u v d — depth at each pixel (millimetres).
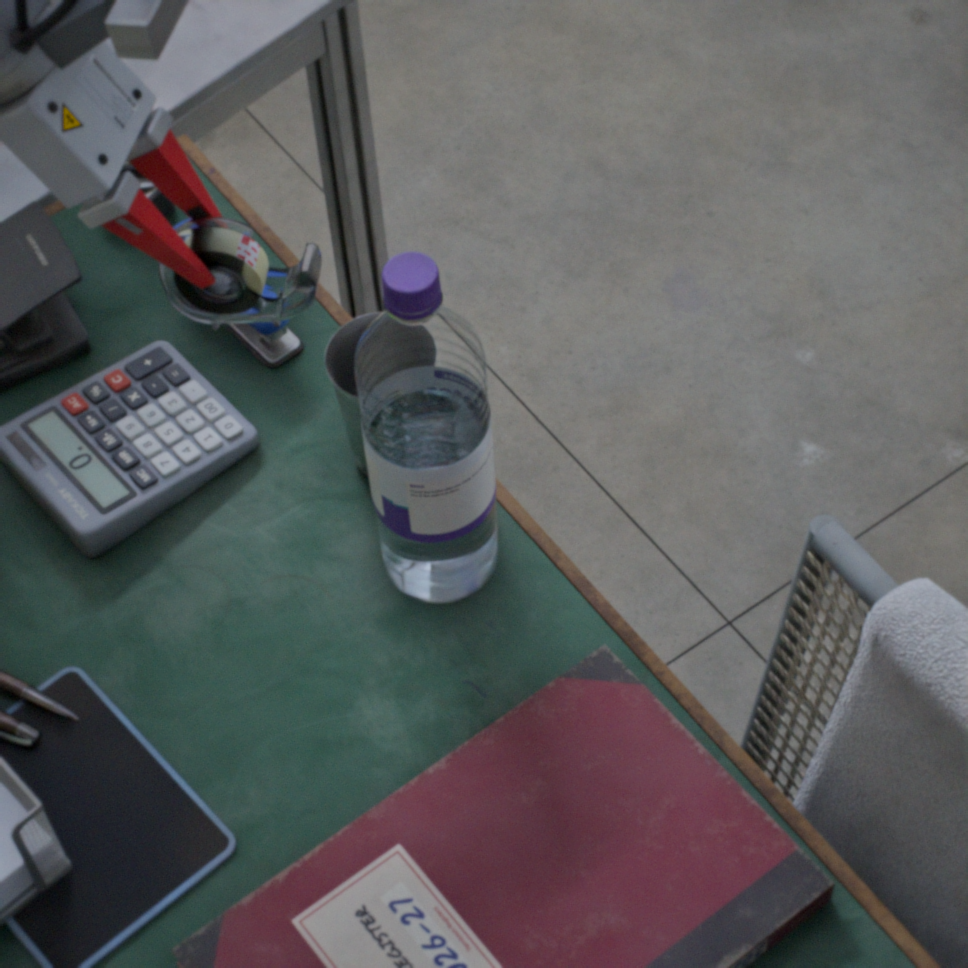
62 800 1335
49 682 1386
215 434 1480
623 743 1318
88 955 1272
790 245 2602
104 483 1450
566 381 2494
